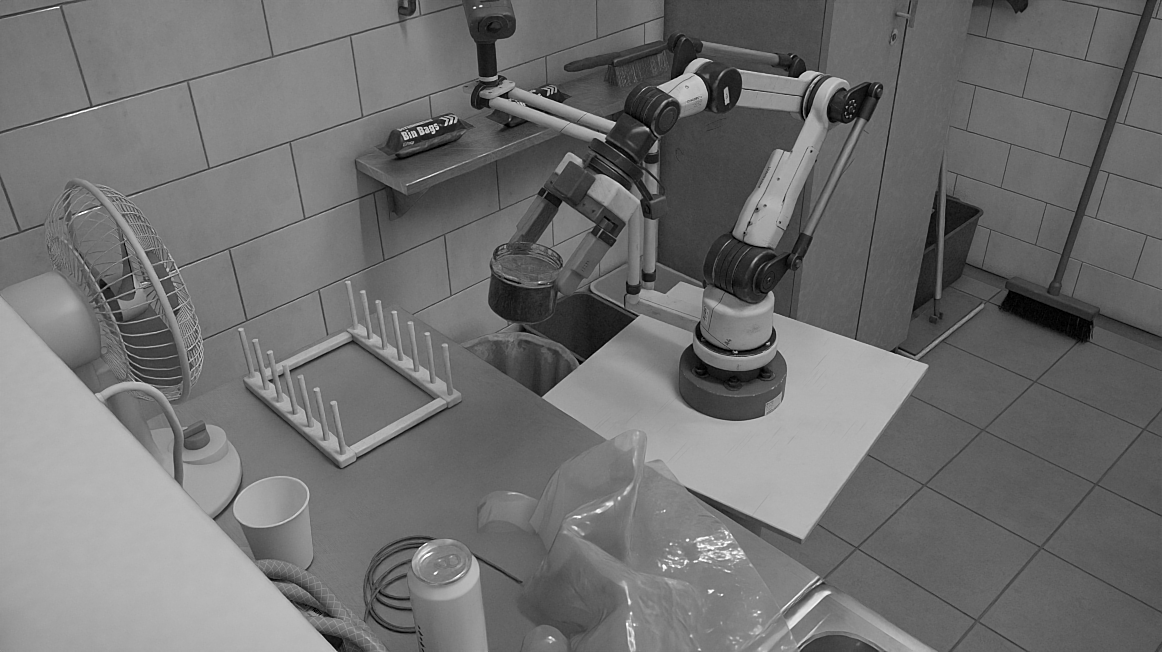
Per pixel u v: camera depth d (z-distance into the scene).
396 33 1.803
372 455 1.283
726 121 2.276
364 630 0.924
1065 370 2.895
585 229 2.388
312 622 0.915
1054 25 2.878
